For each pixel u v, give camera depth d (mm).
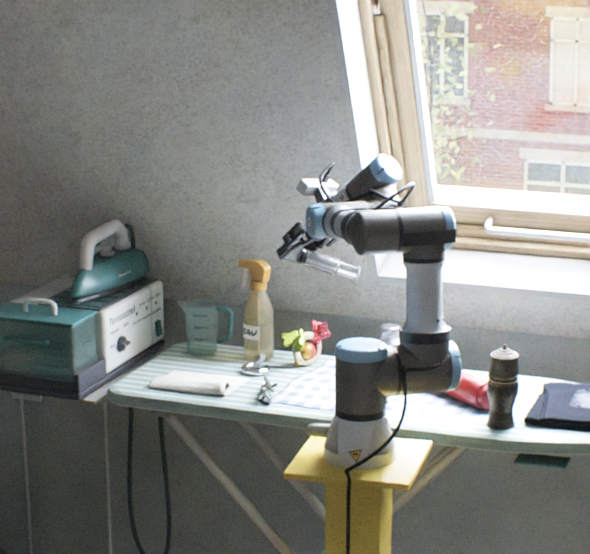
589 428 2956
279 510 3735
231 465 3752
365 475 2713
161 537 3868
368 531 2777
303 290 3556
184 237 3570
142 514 3871
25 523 4003
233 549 3804
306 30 3116
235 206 3464
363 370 2717
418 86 3296
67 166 3549
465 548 3590
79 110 3434
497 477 3523
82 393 3208
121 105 3388
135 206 3559
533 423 3000
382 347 2735
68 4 3261
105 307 3303
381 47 3242
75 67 3362
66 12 3276
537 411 3027
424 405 3117
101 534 3928
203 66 3253
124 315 3364
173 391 3207
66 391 3204
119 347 3341
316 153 3302
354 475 2713
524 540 3535
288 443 3686
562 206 3394
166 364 3383
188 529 3835
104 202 3582
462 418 3039
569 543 3499
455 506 3575
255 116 3292
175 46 3243
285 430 3681
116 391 3210
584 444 2913
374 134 3343
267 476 3725
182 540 3848
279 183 3384
